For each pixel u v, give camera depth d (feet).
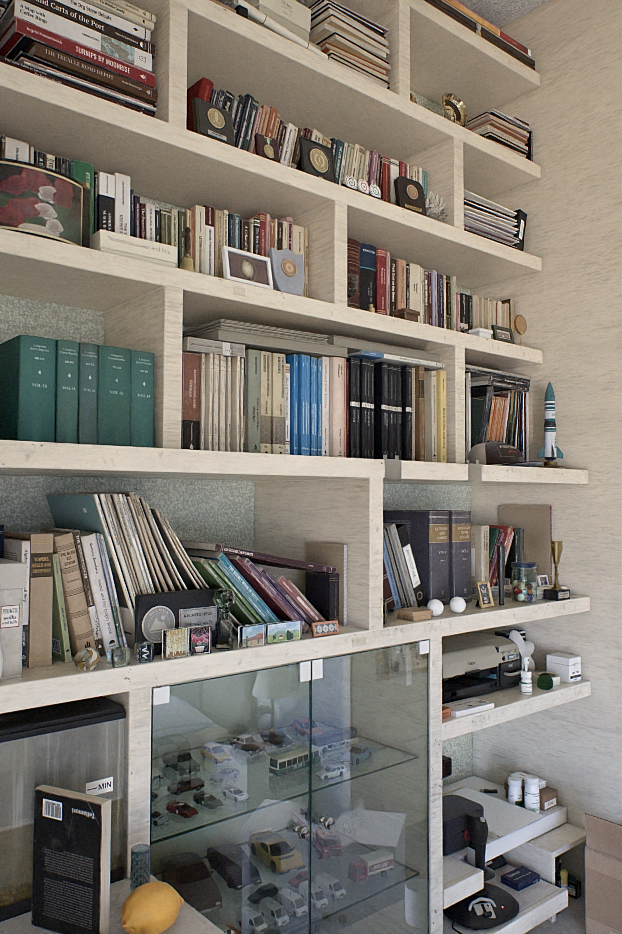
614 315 7.632
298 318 6.211
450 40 7.538
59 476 5.675
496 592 7.725
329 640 5.453
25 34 4.807
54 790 3.937
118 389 5.052
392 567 6.631
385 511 7.402
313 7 6.582
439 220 7.303
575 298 7.971
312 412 6.166
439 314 7.645
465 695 6.935
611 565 7.575
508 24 8.735
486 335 7.684
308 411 6.152
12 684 4.018
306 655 5.312
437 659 6.200
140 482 6.185
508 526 8.156
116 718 4.404
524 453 8.312
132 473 4.916
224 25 5.665
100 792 4.335
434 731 6.149
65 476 5.669
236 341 5.657
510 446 7.559
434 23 7.270
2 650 4.109
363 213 6.626
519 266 8.117
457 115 8.008
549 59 8.302
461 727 6.369
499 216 7.950
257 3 6.184
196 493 6.523
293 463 5.289
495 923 6.382
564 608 7.428
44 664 4.444
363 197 6.551
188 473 4.874
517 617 6.925
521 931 6.548
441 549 7.009
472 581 7.493
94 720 4.318
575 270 7.981
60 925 3.846
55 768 4.879
